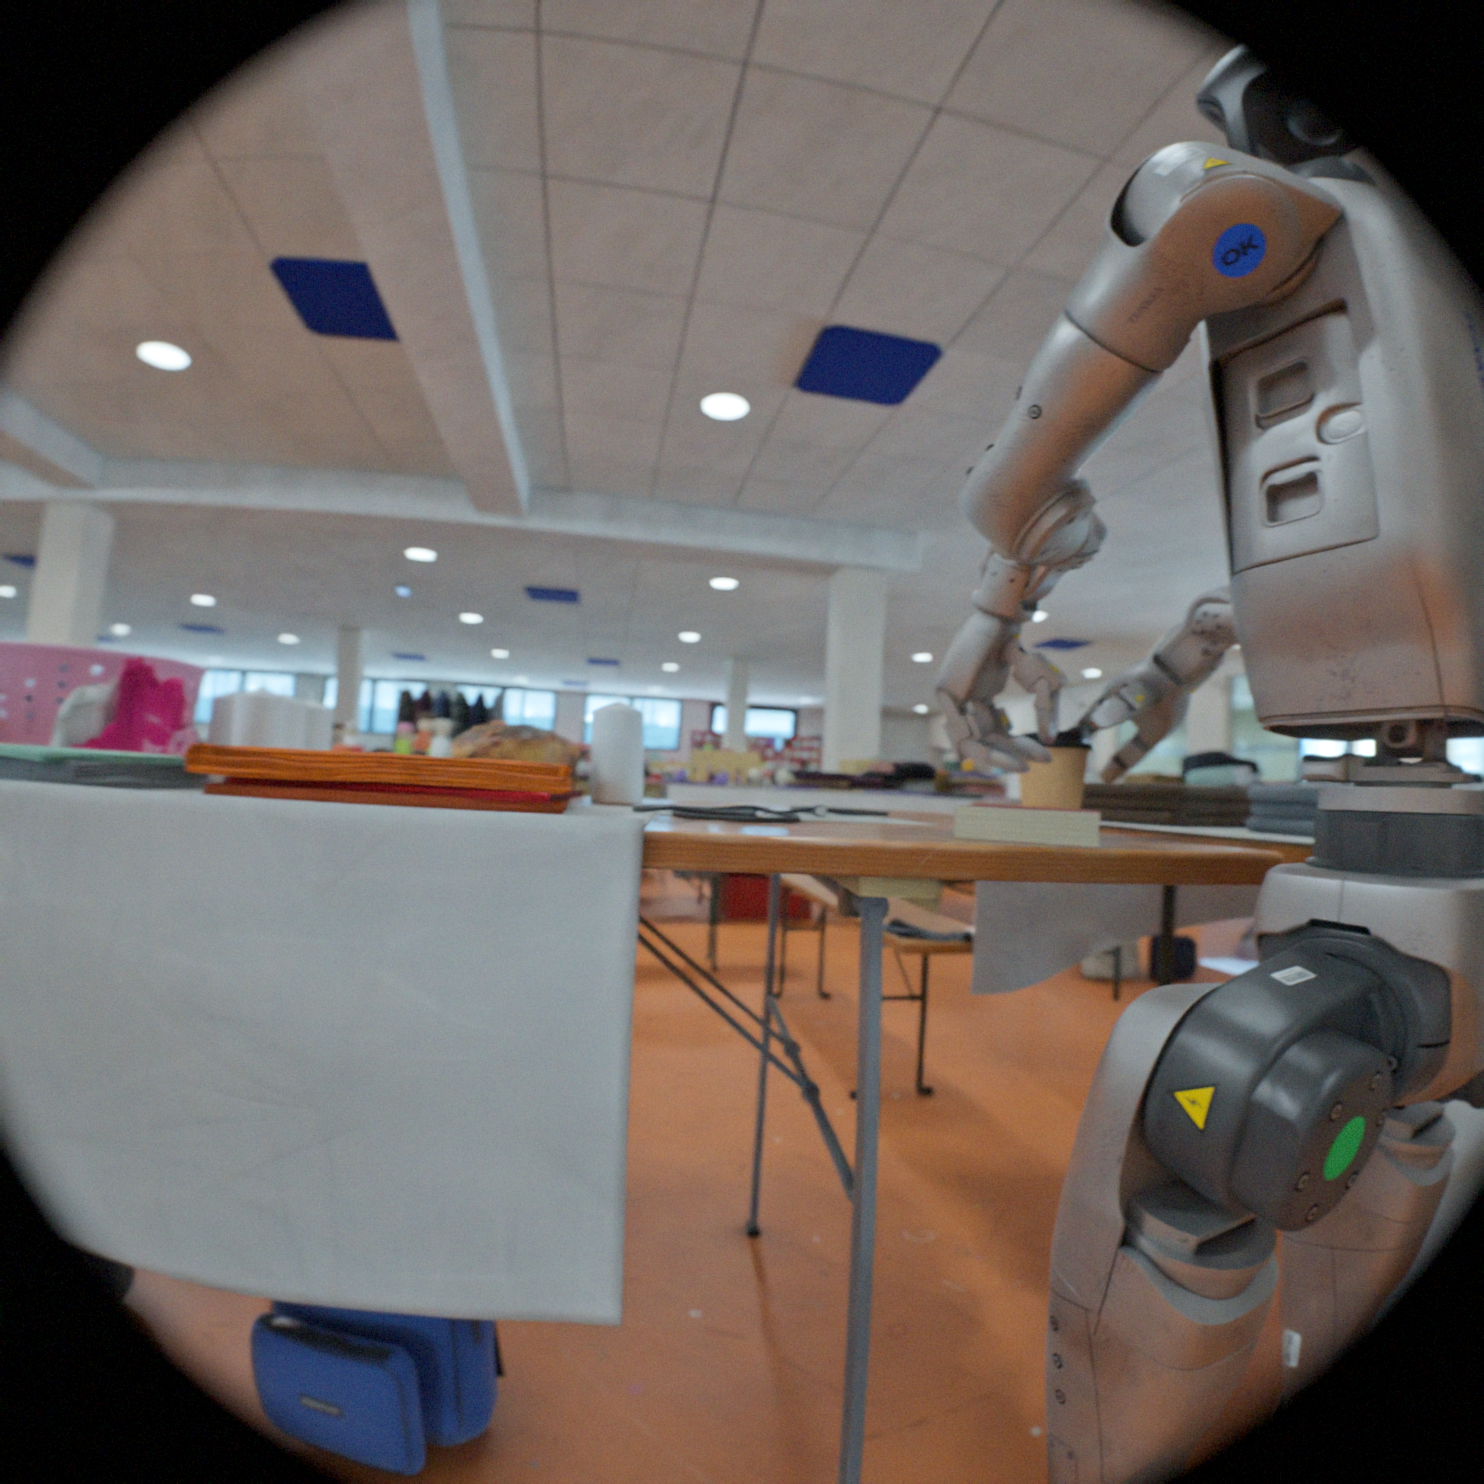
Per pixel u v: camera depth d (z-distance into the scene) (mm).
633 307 3157
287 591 8733
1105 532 570
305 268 2793
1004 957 1350
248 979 467
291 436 4464
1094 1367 322
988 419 3998
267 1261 455
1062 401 389
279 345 3414
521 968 487
